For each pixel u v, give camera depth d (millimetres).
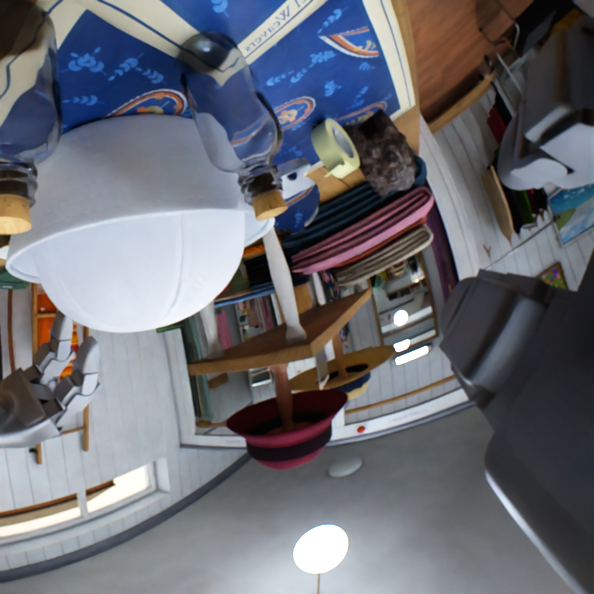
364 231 436
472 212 1436
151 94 208
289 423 417
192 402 2233
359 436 1036
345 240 458
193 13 154
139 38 166
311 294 934
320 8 151
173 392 2382
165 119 219
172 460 1977
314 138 251
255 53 181
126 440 1916
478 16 864
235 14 155
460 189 1594
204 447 1913
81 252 197
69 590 690
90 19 153
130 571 868
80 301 202
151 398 2240
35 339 1822
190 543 1090
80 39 163
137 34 163
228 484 1884
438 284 1590
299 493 1250
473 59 1212
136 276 185
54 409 251
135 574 826
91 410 1934
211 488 1891
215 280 201
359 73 203
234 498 1587
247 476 1918
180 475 1913
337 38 171
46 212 198
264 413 519
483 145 1402
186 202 173
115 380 2172
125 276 187
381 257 581
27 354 1934
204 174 189
